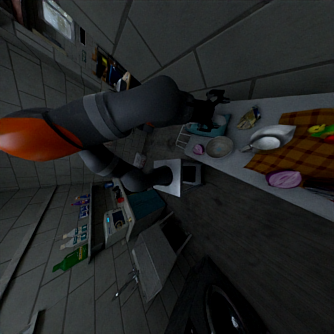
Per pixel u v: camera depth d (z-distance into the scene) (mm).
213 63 341
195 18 247
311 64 246
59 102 1318
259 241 838
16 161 1331
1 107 1061
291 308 696
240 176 372
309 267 646
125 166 460
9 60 964
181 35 296
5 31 727
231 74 355
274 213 776
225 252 1040
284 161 288
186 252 1447
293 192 274
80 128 203
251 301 864
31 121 169
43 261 937
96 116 199
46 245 1044
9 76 1004
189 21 257
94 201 1797
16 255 896
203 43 295
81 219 1422
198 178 1128
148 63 467
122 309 855
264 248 813
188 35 289
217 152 429
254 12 203
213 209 1156
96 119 202
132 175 488
